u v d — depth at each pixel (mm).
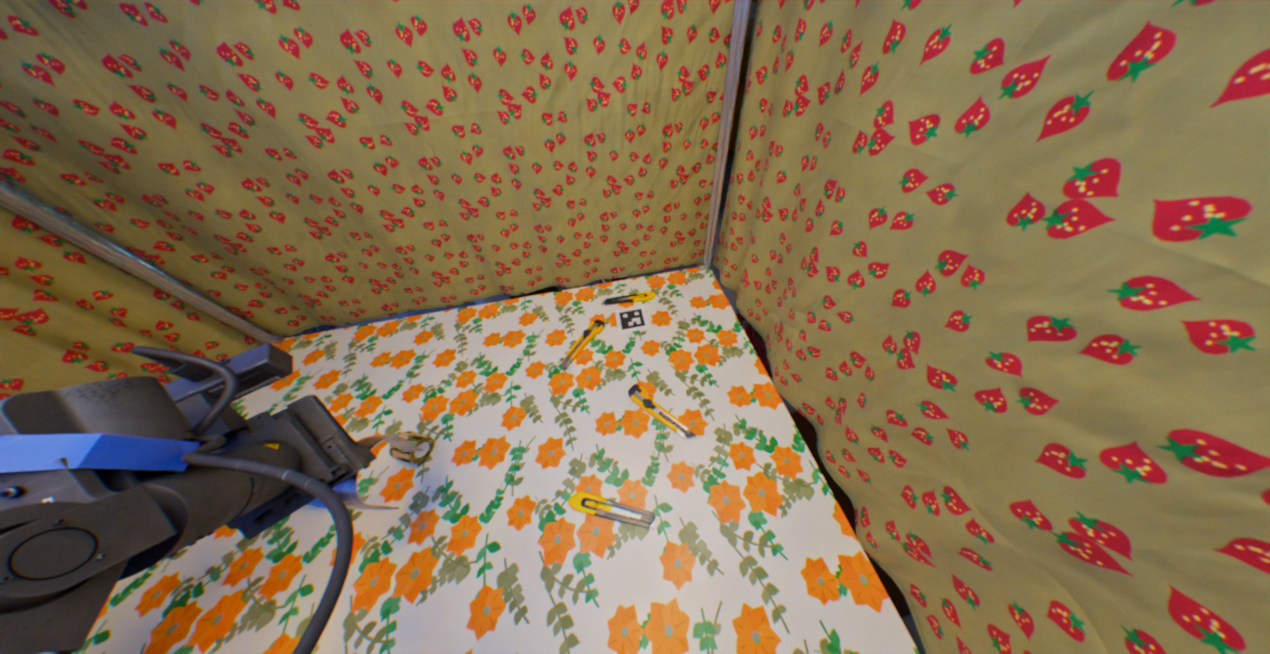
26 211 493
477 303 1679
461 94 511
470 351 737
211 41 411
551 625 396
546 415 604
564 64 509
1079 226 186
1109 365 188
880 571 1041
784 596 399
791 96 430
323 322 835
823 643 368
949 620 327
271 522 262
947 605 330
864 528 422
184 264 637
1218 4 136
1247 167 136
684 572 423
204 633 415
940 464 306
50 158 482
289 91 462
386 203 613
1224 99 138
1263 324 138
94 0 376
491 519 485
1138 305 174
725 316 757
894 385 338
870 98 307
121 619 432
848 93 334
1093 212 180
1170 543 175
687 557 434
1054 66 191
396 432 602
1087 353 197
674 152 648
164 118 471
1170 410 163
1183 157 149
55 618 124
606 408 606
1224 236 145
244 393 258
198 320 688
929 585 350
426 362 723
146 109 459
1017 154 216
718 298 804
